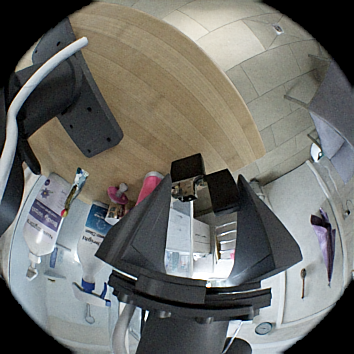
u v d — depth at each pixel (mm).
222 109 84
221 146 116
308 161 864
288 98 434
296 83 321
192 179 106
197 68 58
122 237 53
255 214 56
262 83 469
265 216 51
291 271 544
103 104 75
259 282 51
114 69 54
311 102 241
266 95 534
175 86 72
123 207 203
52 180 151
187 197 109
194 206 1913
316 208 625
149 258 67
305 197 803
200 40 315
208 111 88
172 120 97
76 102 63
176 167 126
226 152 122
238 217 86
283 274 593
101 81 61
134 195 205
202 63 54
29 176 161
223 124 96
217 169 143
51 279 285
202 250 1357
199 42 330
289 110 547
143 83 69
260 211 54
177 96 79
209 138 110
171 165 132
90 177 171
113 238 52
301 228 710
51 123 79
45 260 327
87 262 153
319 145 493
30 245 62
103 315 436
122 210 199
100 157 134
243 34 192
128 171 155
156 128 104
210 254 1453
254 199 63
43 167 150
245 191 73
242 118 87
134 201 224
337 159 267
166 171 152
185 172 114
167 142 117
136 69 58
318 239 446
